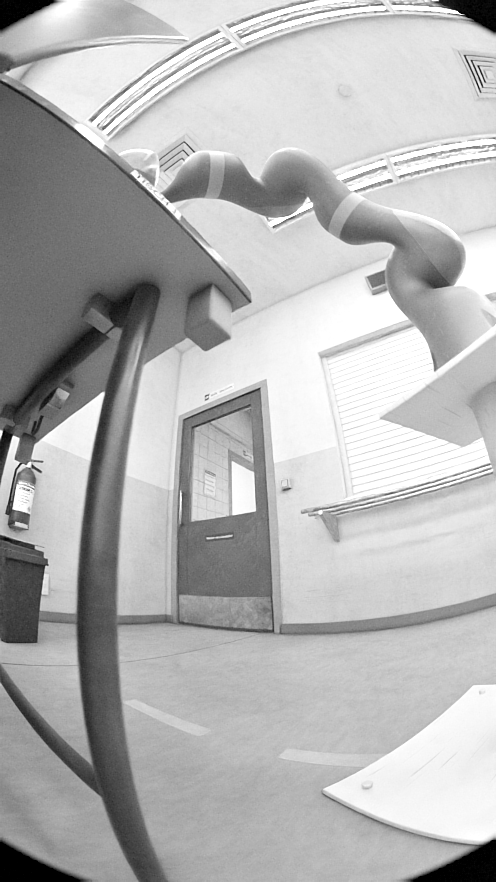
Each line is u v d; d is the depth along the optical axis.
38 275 0.277
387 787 0.176
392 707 0.478
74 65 0.587
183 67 0.869
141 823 0.070
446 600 1.321
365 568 1.694
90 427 2.341
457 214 1.857
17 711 0.332
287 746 0.388
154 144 1.480
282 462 2.345
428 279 0.514
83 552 0.172
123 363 0.244
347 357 2.471
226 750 0.380
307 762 0.315
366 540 1.764
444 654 0.738
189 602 2.320
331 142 1.497
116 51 0.594
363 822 0.114
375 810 0.129
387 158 1.497
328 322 2.607
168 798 0.198
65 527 1.889
